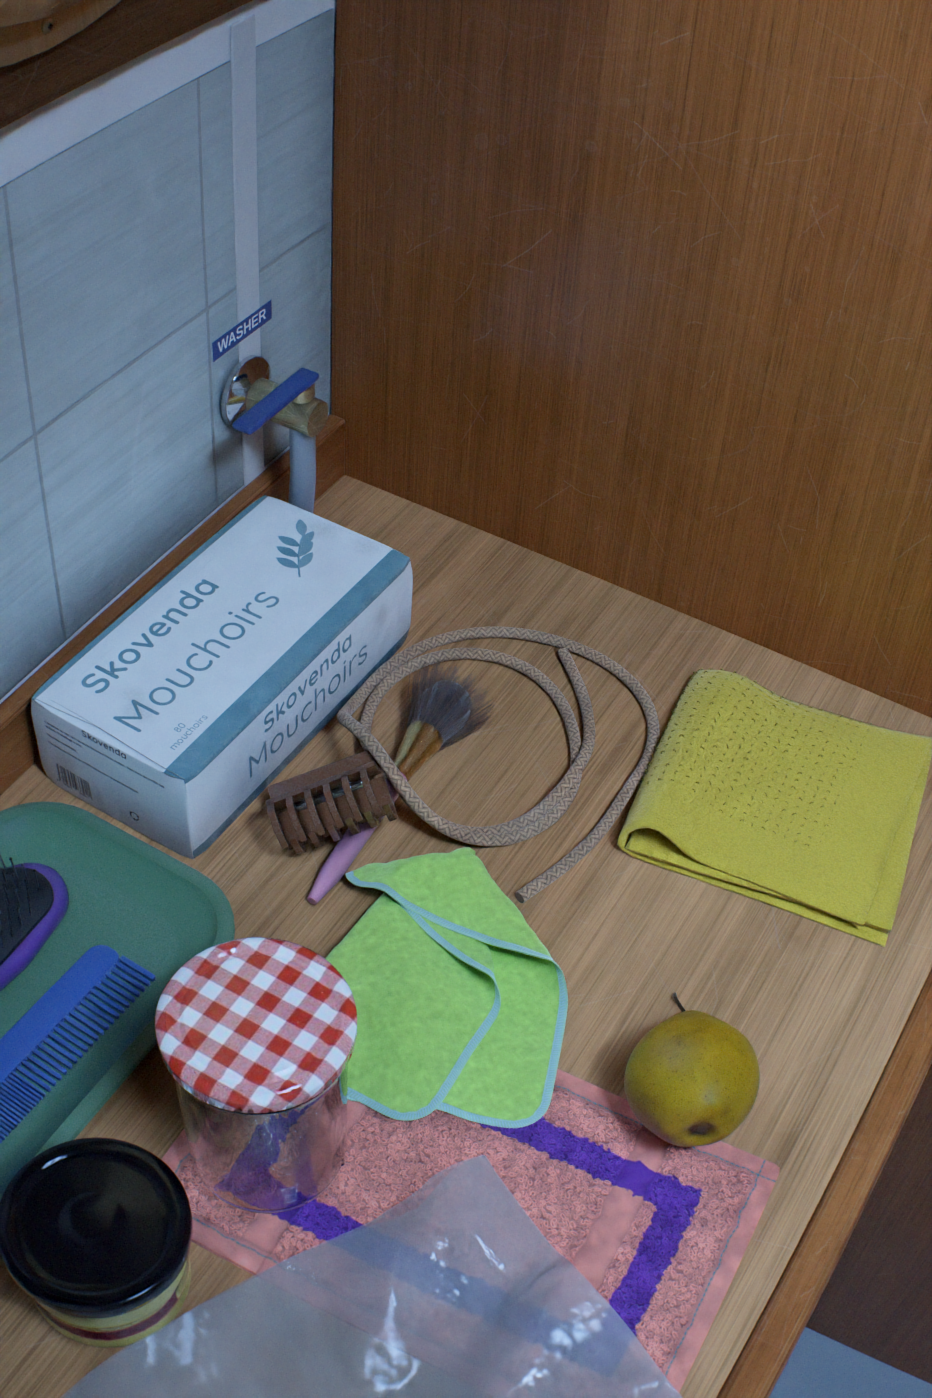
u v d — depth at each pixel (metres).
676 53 0.811
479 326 0.996
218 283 0.919
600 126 0.863
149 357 0.888
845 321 0.862
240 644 0.911
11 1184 0.658
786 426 0.925
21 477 0.828
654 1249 0.729
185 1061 0.650
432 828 0.912
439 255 0.977
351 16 0.896
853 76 0.769
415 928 0.846
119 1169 0.670
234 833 0.900
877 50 0.753
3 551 0.840
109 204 0.797
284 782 0.897
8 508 0.829
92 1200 0.657
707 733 0.946
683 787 0.912
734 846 0.901
